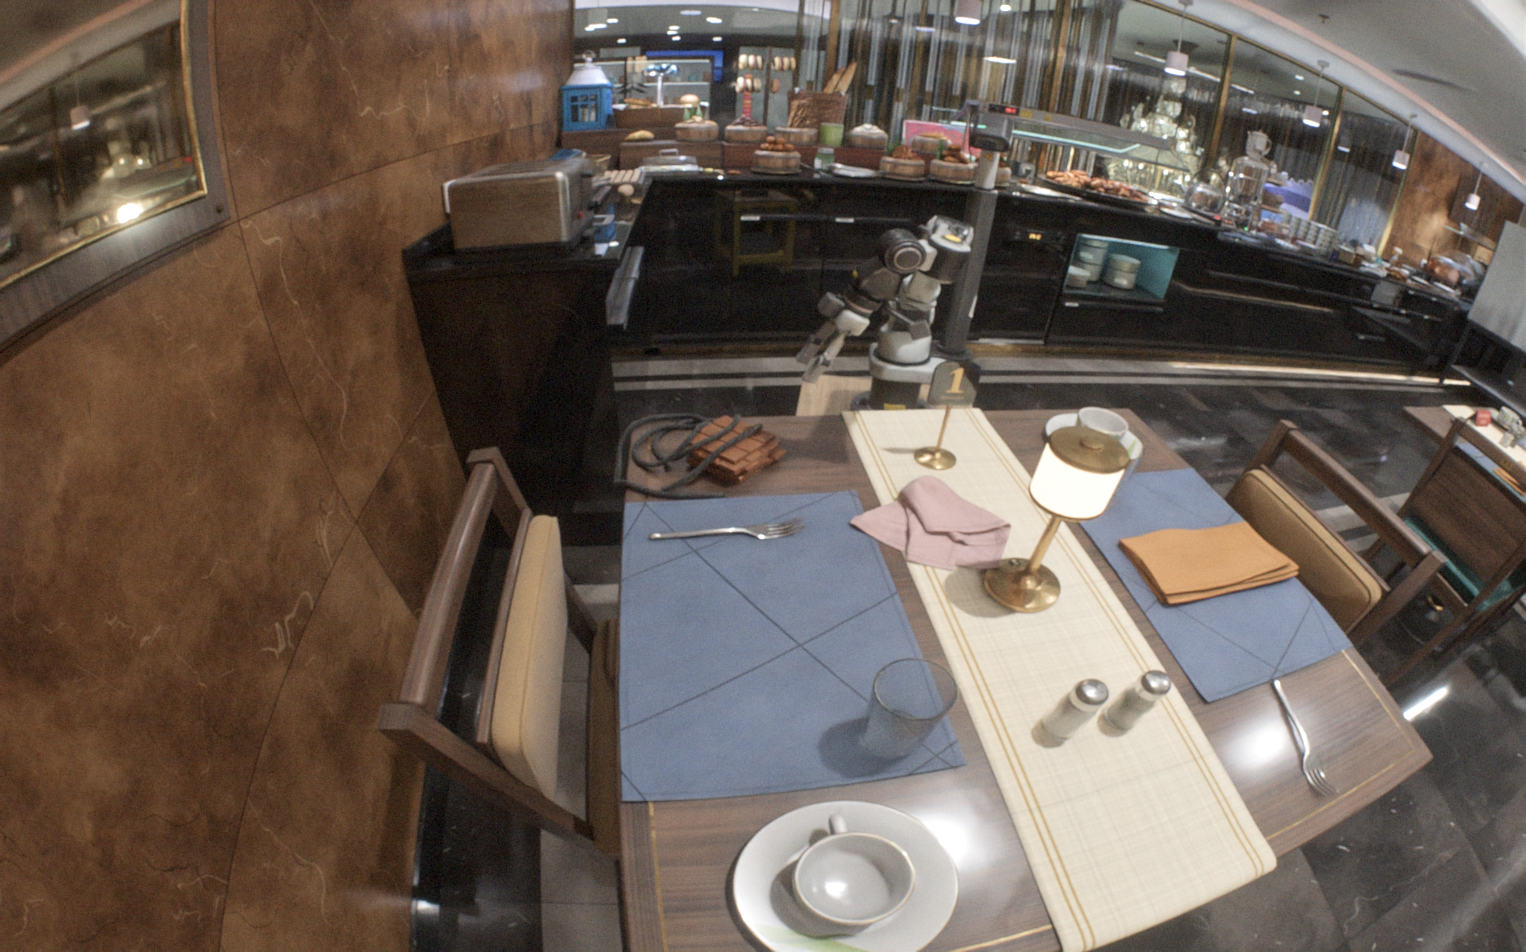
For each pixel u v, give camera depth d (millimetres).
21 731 181
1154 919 340
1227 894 817
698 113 2367
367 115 822
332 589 796
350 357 903
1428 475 1152
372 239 943
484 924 754
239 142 506
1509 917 448
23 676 206
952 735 529
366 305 950
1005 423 1047
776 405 2456
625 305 1422
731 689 569
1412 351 3557
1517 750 907
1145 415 2607
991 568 723
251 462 622
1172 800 450
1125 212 2534
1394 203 3492
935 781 488
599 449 1493
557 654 671
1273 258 2801
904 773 492
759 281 2591
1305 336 3263
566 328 1269
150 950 176
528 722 487
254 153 544
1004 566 723
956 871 393
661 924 352
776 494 844
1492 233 3759
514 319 1231
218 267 527
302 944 392
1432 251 3850
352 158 811
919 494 806
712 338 2738
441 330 1211
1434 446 2645
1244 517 927
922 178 2436
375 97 831
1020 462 946
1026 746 519
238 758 465
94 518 337
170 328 454
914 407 1279
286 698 606
